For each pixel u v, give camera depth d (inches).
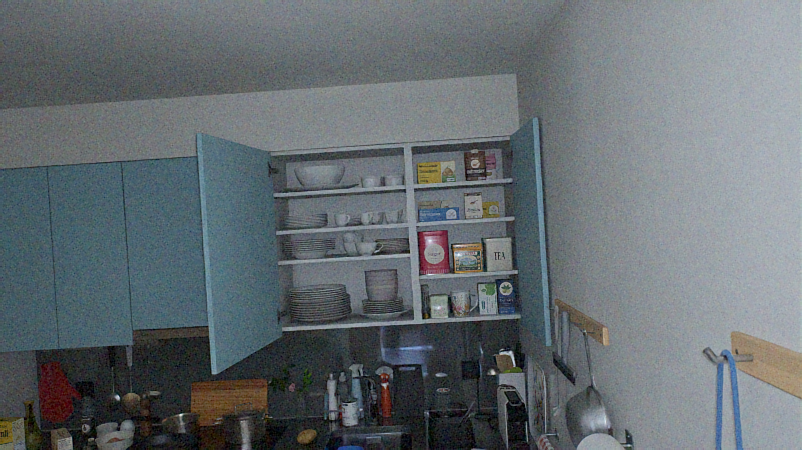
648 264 44.42
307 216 98.59
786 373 27.35
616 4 47.88
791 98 26.63
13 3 55.37
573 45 60.99
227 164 80.63
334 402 106.42
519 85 92.54
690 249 37.38
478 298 97.72
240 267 82.77
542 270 78.03
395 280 101.31
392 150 100.21
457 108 95.29
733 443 33.62
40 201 98.18
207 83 89.14
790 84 26.64
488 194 107.91
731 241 32.43
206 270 74.05
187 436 98.81
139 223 97.55
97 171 97.74
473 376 107.82
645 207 44.32
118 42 68.05
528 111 86.62
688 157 36.89
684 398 39.65
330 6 60.73
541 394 88.53
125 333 97.84
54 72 78.64
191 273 97.29
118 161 97.97
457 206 108.16
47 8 56.99
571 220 65.97
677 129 38.19
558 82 68.05
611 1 49.00
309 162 109.18
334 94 96.07
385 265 108.81
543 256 78.01
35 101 94.18
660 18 39.77
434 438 89.12
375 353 108.90
